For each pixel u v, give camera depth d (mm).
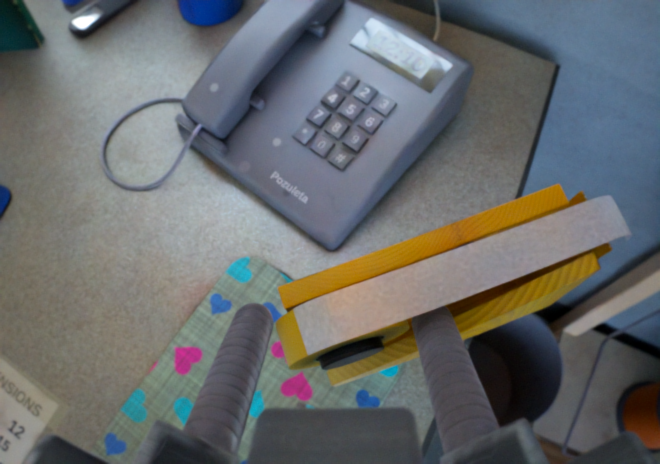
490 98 499
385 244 430
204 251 424
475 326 216
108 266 416
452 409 139
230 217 437
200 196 445
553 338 888
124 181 450
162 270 416
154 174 453
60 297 403
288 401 374
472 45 530
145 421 364
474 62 519
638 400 917
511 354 1079
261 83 447
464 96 499
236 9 535
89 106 485
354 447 87
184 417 366
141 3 549
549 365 919
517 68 519
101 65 508
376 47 436
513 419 971
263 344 186
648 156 609
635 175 650
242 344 175
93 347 387
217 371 158
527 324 944
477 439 123
